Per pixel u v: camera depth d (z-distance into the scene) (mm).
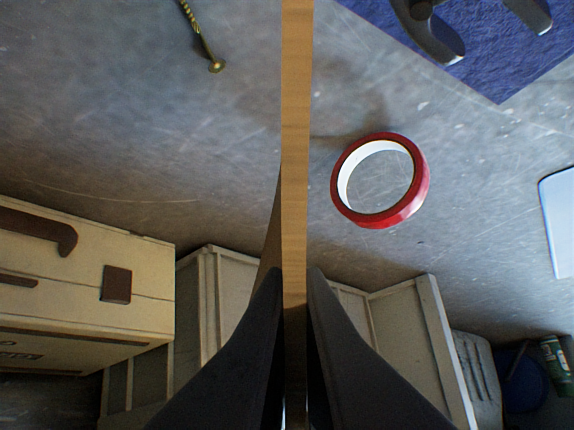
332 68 358
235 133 415
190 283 602
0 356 522
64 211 499
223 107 383
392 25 322
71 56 319
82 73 333
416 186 392
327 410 53
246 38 323
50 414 635
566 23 337
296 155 64
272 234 211
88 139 399
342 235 639
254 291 251
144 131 398
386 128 434
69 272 476
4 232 442
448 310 1094
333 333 65
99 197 483
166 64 335
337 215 583
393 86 384
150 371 606
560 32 344
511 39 346
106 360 597
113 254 526
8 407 600
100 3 285
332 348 61
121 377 653
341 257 711
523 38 346
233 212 545
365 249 694
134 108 372
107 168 439
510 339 1571
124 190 477
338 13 313
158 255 574
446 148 476
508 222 666
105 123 383
